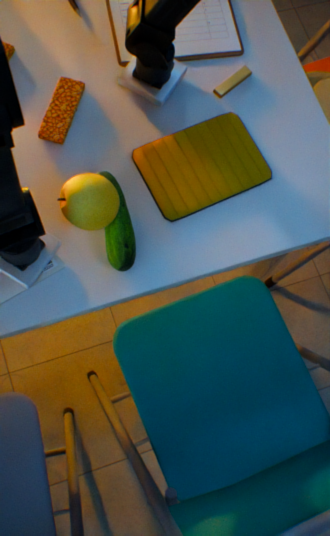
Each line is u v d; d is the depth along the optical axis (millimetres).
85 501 1502
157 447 1139
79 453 1536
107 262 926
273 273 1747
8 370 1582
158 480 1536
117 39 1051
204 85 1045
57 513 1094
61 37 1045
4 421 1124
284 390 1200
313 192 1002
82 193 843
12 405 1133
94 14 1068
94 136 992
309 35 2030
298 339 1692
